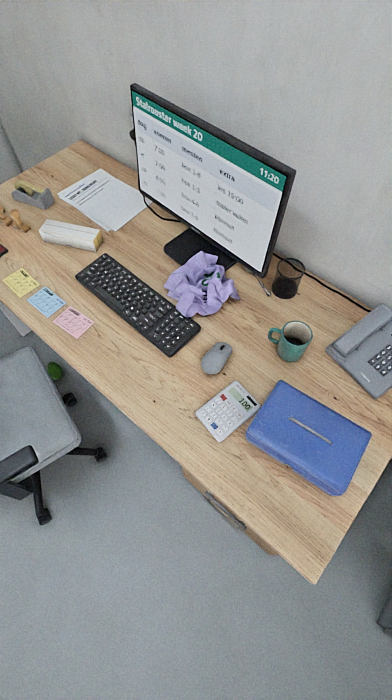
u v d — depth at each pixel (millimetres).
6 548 1450
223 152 865
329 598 1364
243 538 1465
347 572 1405
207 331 1079
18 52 1465
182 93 1064
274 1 755
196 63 969
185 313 1066
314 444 828
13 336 1948
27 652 1288
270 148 991
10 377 1311
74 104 1447
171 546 1451
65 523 1494
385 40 678
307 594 1371
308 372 1011
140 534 1473
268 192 840
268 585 1385
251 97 929
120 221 1313
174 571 1409
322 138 878
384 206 888
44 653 1287
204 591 1376
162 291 1155
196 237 1258
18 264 1214
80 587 1384
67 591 1378
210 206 1010
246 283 1170
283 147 963
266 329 1082
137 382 997
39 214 1336
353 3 673
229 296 1144
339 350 998
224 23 851
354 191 913
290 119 899
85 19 1121
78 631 1317
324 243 1083
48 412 1243
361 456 819
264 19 790
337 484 785
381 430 928
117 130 1376
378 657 1278
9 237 1278
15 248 1251
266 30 801
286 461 827
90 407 1745
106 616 1339
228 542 1458
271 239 920
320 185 965
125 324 1093
